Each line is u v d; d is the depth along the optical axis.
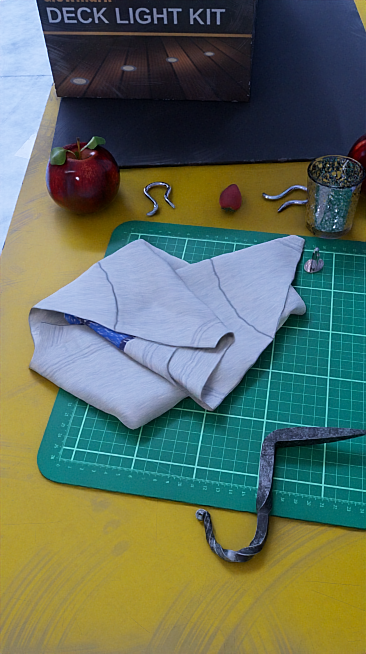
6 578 0.462
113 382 0.536
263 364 0.562
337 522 0.474
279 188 0.705
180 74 0.777
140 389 0.528
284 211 0.682
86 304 0.582
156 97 0.807
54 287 0.631
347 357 0.562
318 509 0.480
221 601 0.446
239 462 0.506
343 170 0.639
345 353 0.565
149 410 0.520
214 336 0.554
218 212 0.686
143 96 0.808
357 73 0.828
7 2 2.871
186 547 0.470
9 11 2.817
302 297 0.606
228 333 0.566
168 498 0.491
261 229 0.667
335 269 0.625
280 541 0.470
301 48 0.871
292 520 0.479
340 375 0.551
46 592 0.455
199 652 0.427
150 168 0.736
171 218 0.683
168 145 0.752
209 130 0.766
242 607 0.443
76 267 0.646
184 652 0.427
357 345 0.570
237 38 0.732
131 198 0.706
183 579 0.456
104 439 0.524
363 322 0.585
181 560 0.465
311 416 0.528
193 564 0.463
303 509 0.481
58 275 0.641
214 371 0.543
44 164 0.749
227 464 0.506
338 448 0.510
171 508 0.489
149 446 0.518
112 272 0.612
